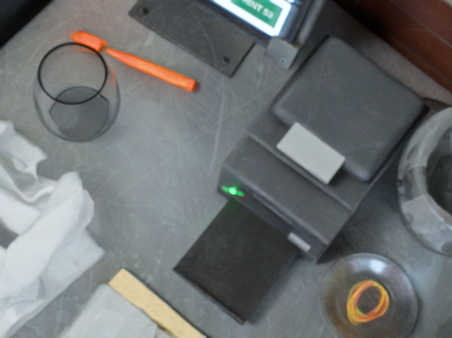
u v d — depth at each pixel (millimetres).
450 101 1018
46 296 910
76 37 997
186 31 1016
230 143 982
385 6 1025
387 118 871
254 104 999
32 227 847
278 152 874
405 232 963
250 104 999
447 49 1004
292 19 854
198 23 1021
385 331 918
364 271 938
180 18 1021
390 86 882
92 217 942
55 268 916
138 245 936
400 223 966
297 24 854
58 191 879
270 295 929
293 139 856
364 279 938
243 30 886
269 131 881
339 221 864
